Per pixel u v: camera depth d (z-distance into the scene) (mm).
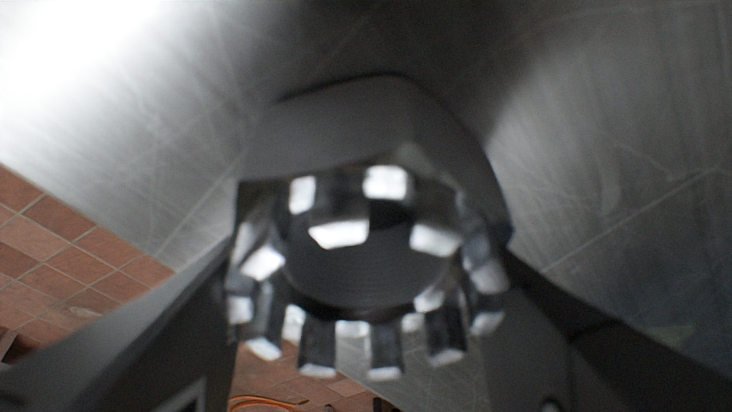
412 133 62
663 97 83
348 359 149
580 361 53
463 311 131
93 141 85
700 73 80
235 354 88
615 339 56
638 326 141
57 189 93
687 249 115
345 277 93
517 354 72
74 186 93
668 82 81
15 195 1215
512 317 74
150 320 59
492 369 84
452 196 63
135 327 57
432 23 72
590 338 56
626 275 122
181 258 110
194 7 69
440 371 157
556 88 81
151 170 91
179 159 89
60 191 94
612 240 111
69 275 1463
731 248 115
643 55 77
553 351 60
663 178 98
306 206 66
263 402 2157
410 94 72
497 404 81
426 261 88
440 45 75
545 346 62
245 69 76
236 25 71
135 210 98
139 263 1431
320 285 88
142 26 71
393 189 64
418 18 71
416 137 62
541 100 83
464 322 135
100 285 1504
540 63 78
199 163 90
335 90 76
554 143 90
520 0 70
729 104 85
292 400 2191
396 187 64
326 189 59
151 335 56
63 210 1259
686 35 75
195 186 94
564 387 57
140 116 82
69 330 1689
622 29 74
